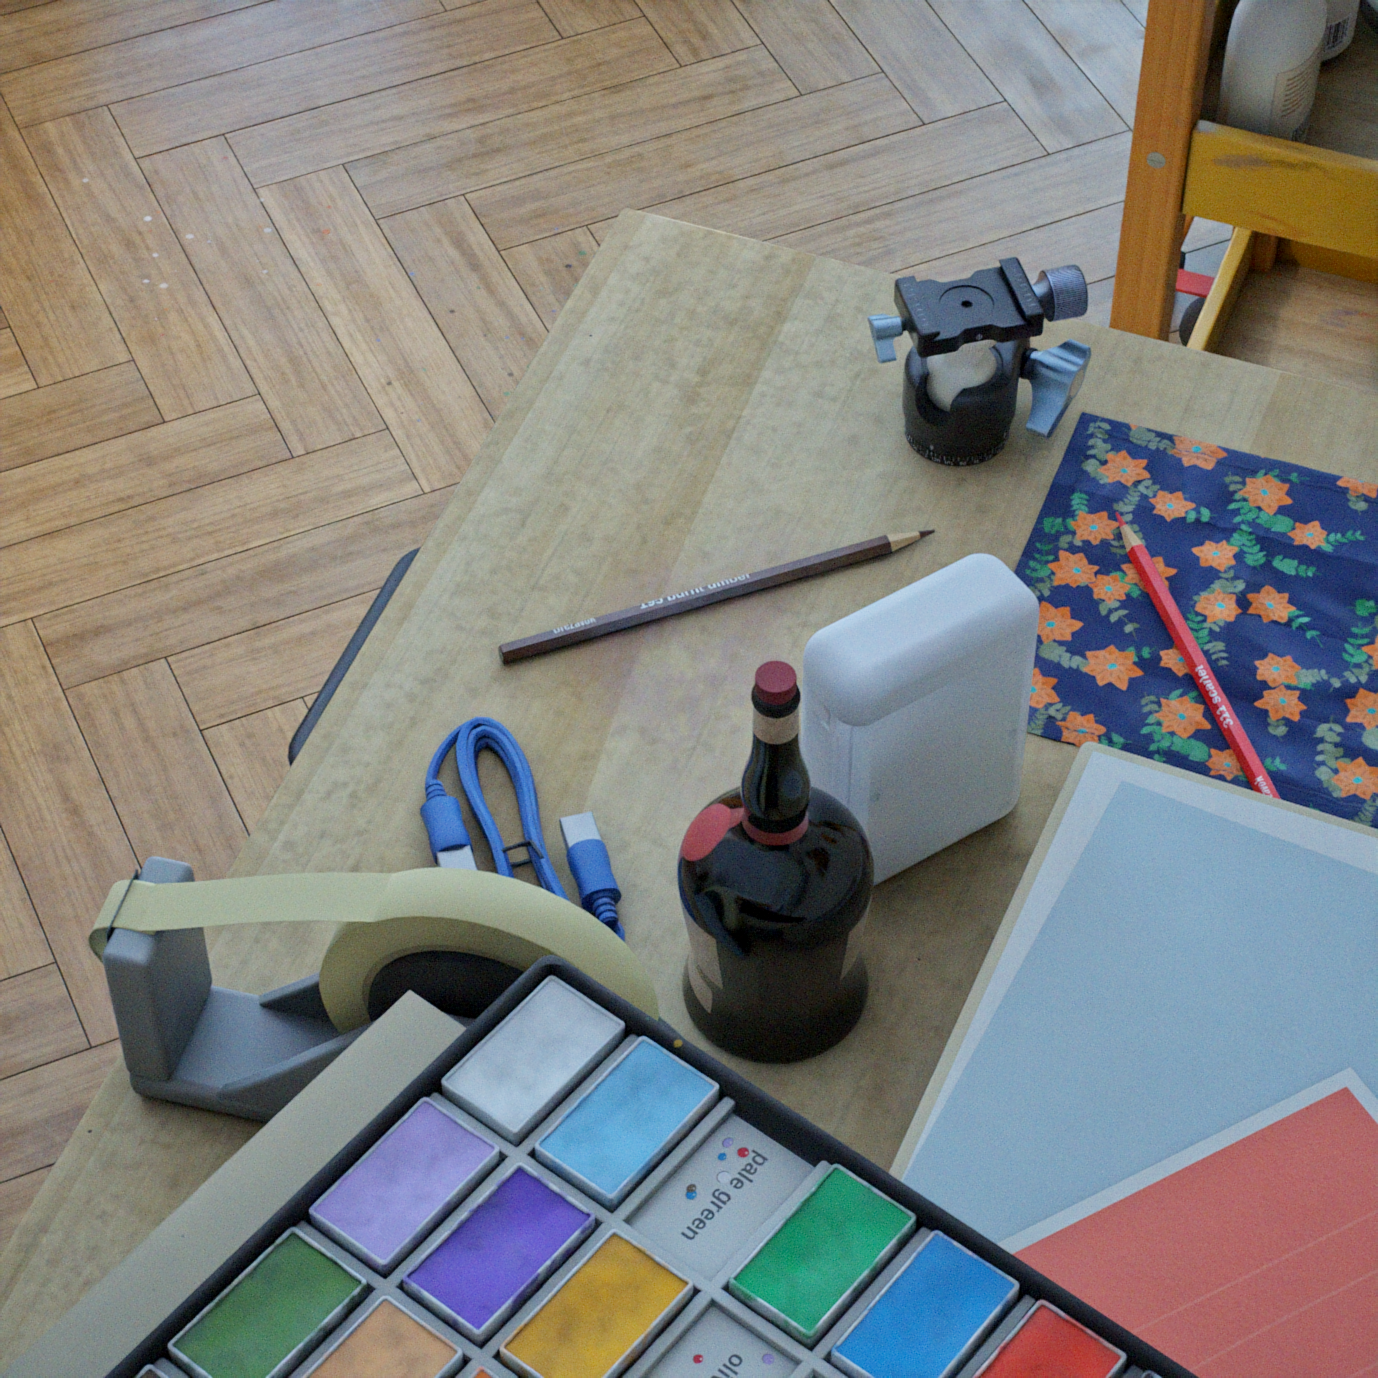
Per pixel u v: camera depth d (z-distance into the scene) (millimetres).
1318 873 1086
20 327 2108
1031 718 1222
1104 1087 1033
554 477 1303
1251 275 2010
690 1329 909
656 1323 902
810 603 1260
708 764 1209
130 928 1064
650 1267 914
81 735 1891
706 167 2207
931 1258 916
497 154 2216
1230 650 1242
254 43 2292
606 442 1316
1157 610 1256
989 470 1305
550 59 2280
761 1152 947
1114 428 1319
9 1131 1718
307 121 2238
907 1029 1133
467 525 1287
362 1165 935
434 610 1258
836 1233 923
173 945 1077
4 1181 1699
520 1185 932
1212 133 1548
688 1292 910
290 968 1150
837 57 2281
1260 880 1085
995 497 1296
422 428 2049
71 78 2268
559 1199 929
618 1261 915
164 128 2234
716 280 1377
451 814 1177
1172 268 1616
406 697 1230
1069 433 1318
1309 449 1312
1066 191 2190
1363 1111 1025
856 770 1113
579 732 1219
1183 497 1294
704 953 1094
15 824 1849
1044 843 1095
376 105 2249
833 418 1324
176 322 2111
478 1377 892
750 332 1356
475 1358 899
